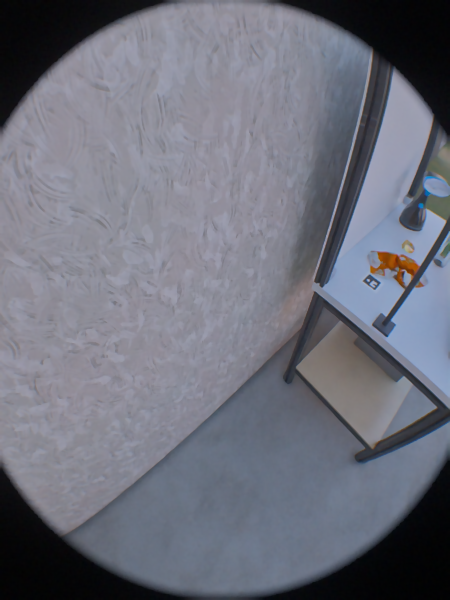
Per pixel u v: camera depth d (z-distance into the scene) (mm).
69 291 403
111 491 1028
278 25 370
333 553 926
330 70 519
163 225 465
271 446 1252
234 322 911
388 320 698
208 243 578
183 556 966
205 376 1005
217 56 346
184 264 562
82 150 304
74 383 524
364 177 567
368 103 451
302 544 972
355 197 595
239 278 762
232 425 1328
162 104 340
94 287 434
